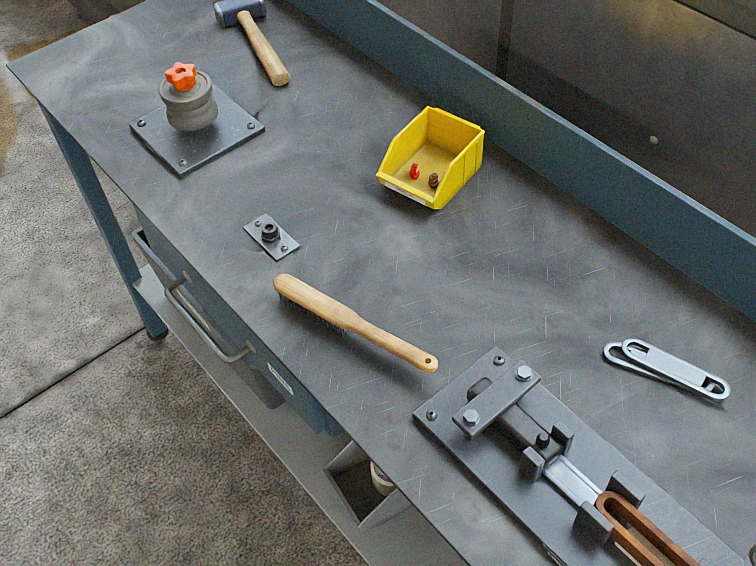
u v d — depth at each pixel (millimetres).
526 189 1233
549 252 1151
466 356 1045
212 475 1921
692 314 1072
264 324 1091
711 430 964
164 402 2055
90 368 2130
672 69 1131
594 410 987
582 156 1150
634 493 856
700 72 1097
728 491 915
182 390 2075
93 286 2309
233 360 1148
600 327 1065
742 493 913
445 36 1501
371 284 1127
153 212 1235
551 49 1299
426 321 1083
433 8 1484
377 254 1162
